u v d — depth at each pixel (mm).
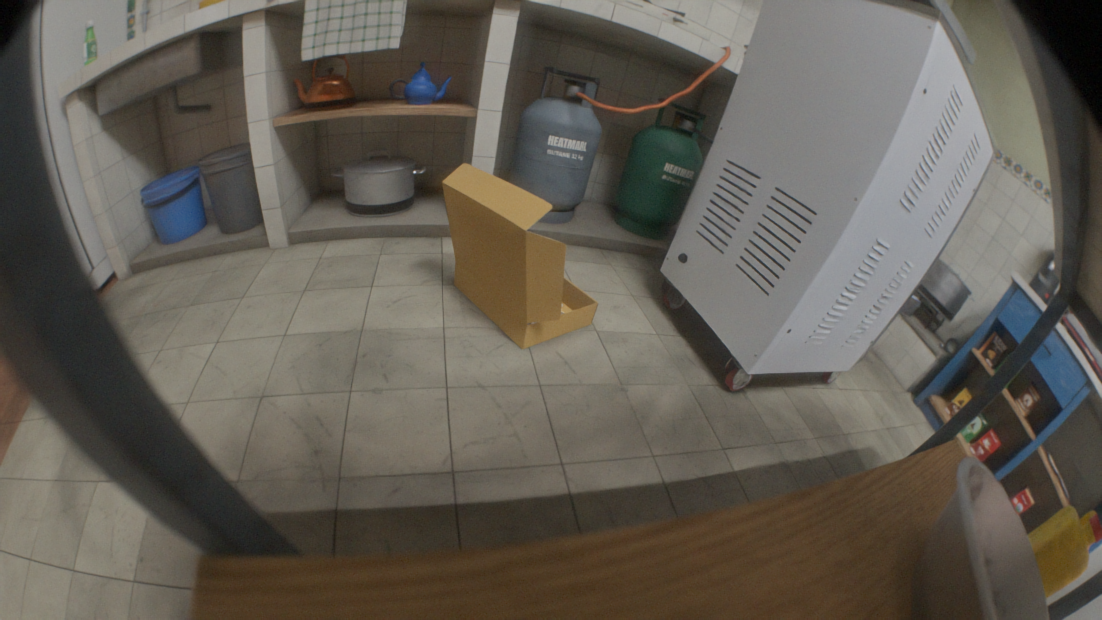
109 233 659
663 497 662
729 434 802
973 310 1032
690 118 1068
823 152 447
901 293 670
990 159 266
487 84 755
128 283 806
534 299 724
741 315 772
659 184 1160
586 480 657
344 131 1075
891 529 296
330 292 879
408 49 869
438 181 1358
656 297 1140
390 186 1032
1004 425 902
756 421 852
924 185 373
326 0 405
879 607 233
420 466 617
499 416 715
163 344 671
